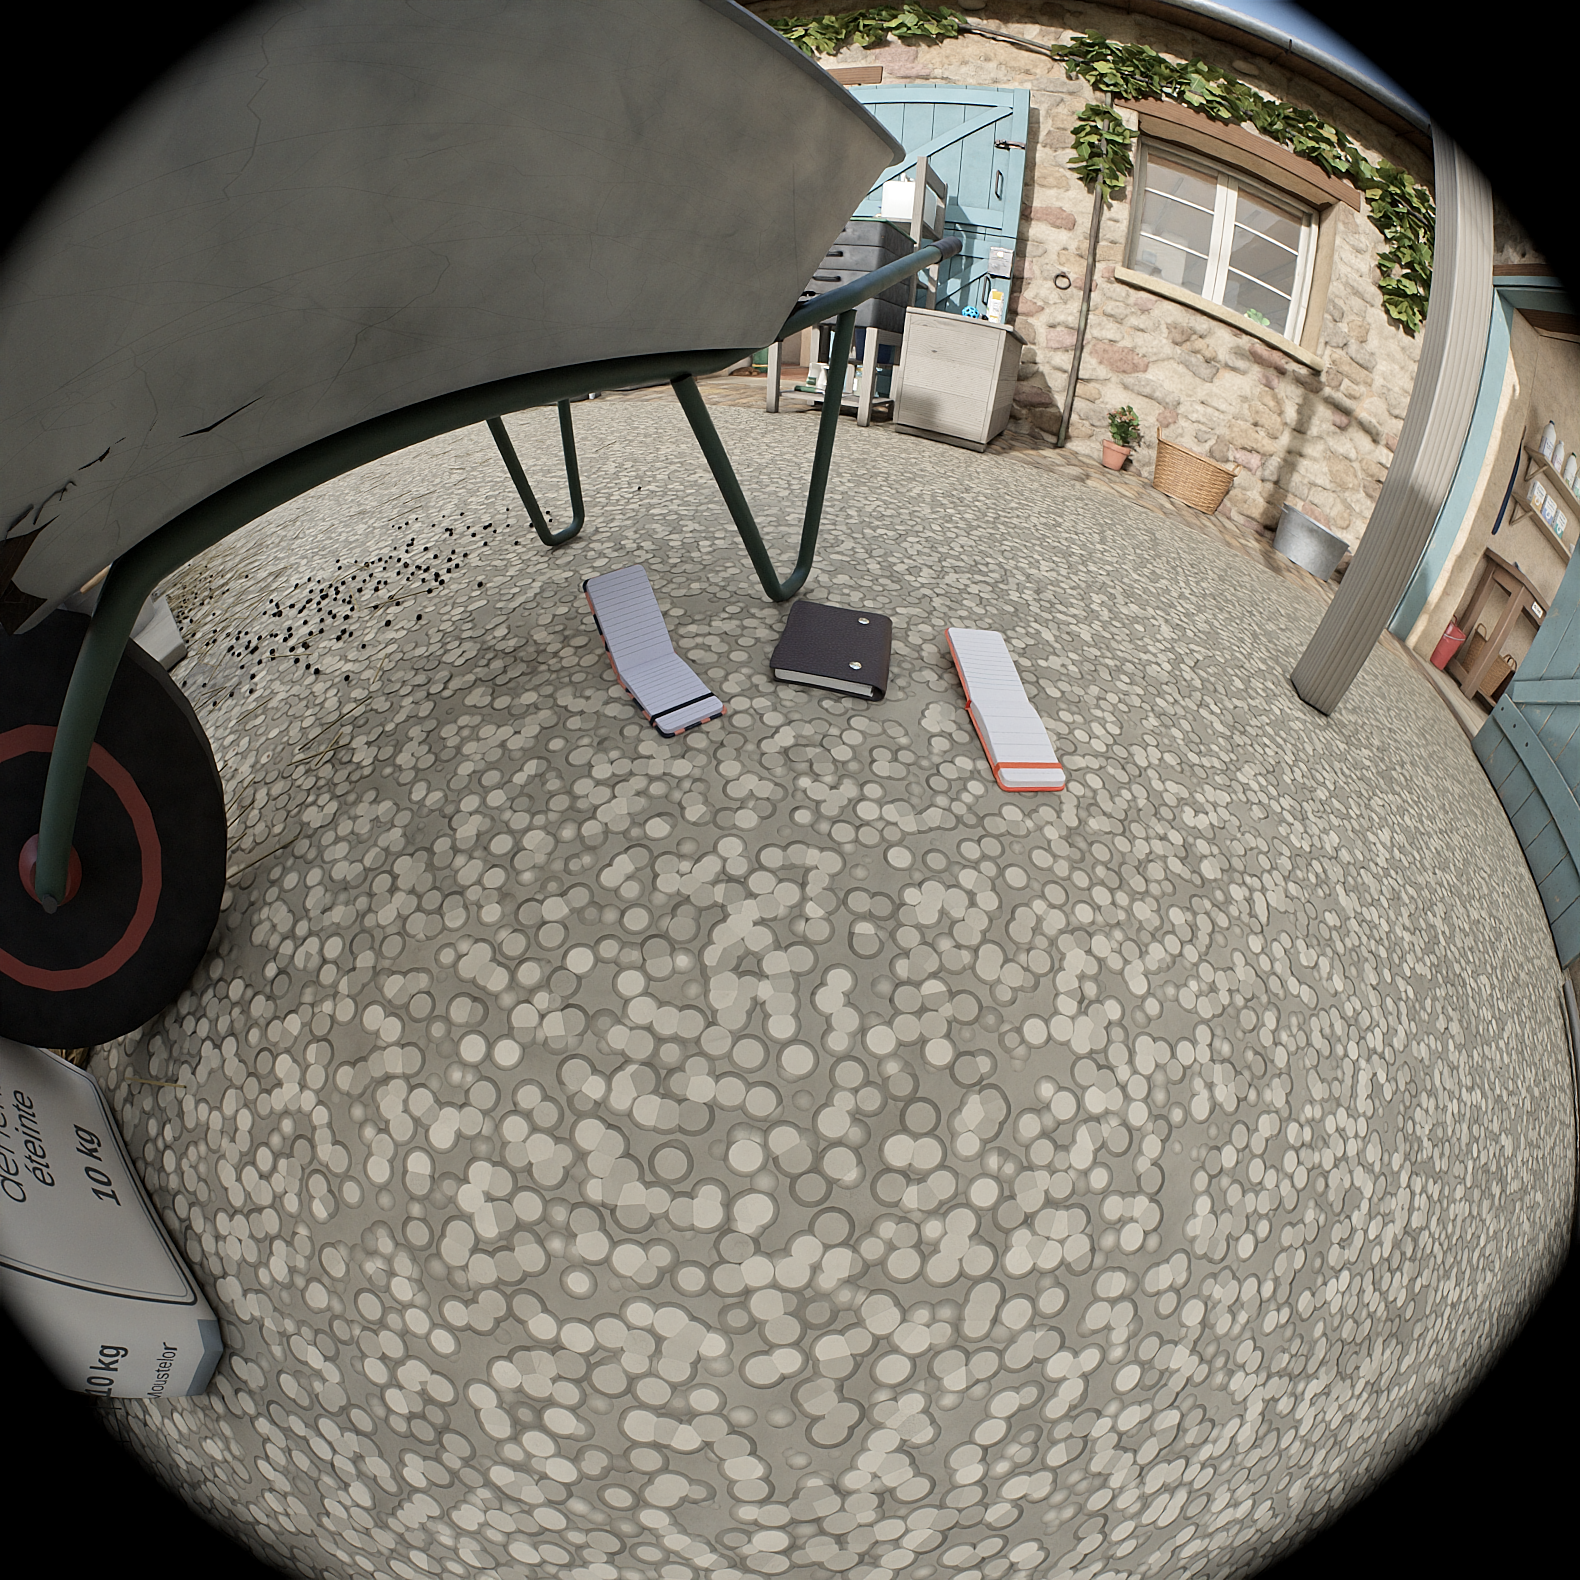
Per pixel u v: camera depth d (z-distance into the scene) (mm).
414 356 164
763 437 1485
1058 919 383
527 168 118
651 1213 236
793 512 959
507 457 607
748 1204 244
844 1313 196
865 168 268
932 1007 335
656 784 465
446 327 166
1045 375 1988
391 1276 173
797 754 496
